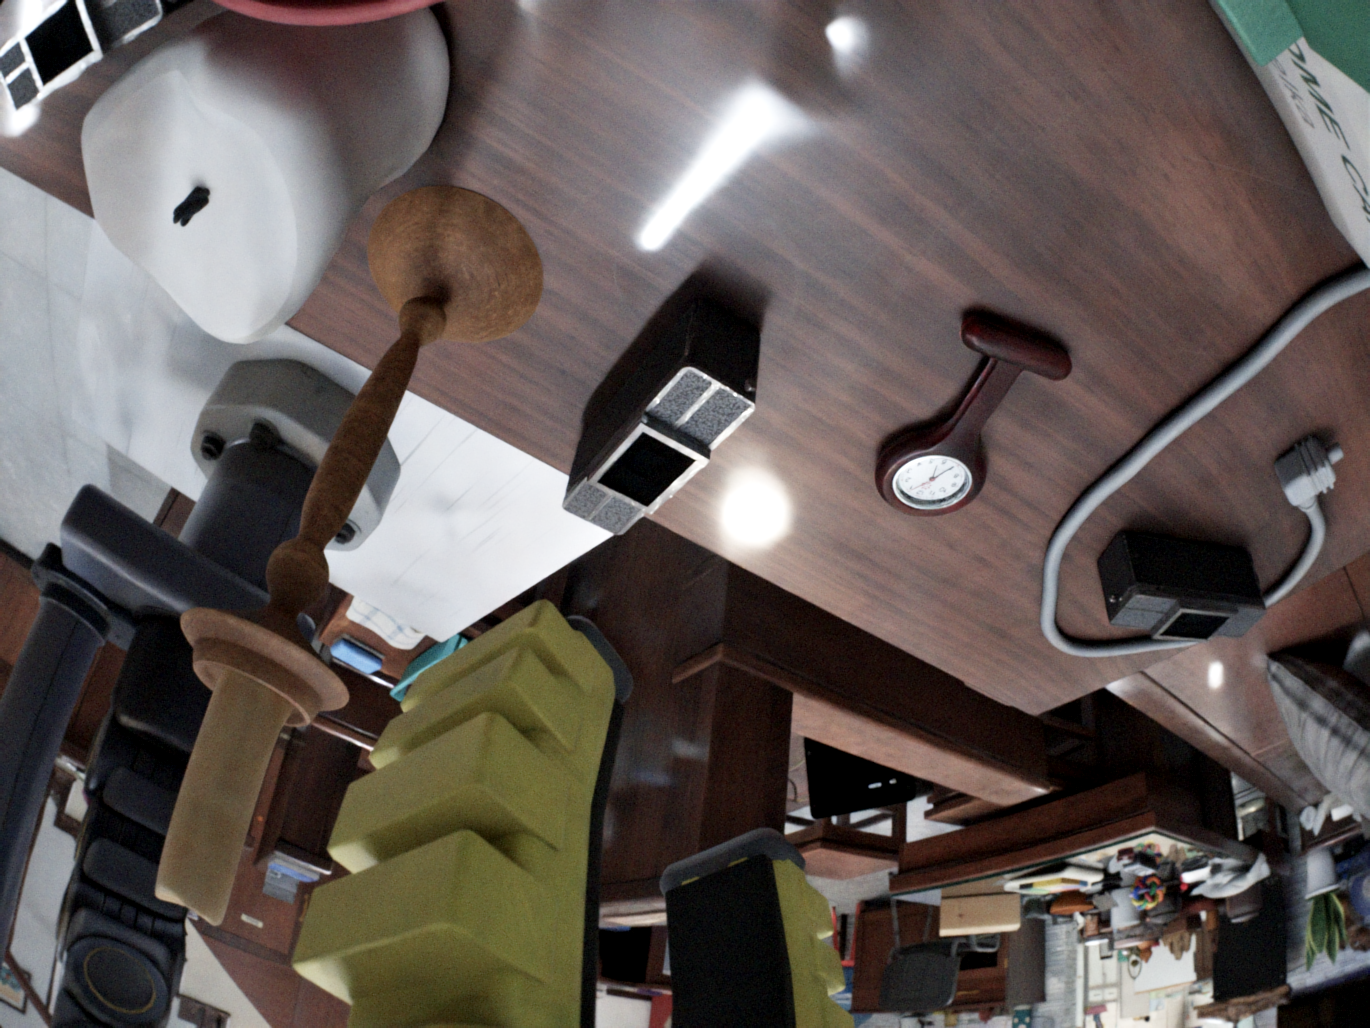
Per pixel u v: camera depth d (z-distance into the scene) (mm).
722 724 813
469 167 191
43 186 186
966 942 3269
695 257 210
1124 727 1704
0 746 287
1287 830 2640
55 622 344
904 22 147
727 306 222
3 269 1067
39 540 2077
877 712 966
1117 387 223
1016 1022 3368
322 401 455
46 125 165
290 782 1319
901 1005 3154
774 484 283
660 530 1158
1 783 277
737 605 906
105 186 117
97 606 365
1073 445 247
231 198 128
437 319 200
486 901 51
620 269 216
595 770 79
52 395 1397
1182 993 7643
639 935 4484
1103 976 6507
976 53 150
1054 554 286
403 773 67
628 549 1235
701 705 840
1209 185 160
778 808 802
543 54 163
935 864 1636
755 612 918
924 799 2727
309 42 118
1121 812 1292
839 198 189
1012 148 168
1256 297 183
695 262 211
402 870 54
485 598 667
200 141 115
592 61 164
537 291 222
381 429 176
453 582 652
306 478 459
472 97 173
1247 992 2192
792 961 95
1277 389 208
